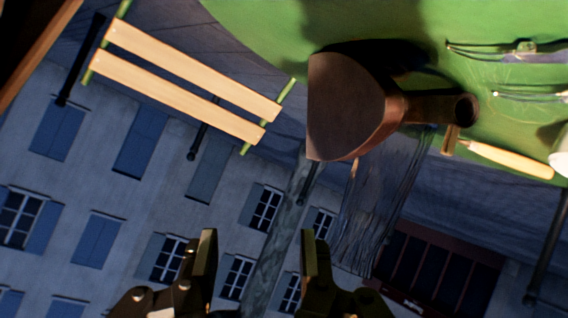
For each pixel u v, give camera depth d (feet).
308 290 0.685
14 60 5.042
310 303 0.663
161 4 11.231
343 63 1.463
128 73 3.325
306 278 0.717
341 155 1.479
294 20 1.490
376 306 0.662
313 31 1.515
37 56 4.914
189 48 14.684
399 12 1.149
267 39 1.800
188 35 13.105
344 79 1.458
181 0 10.292
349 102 1.430
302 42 1.666
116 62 3.264
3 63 5.095
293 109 17.637
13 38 5.234
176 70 3.406
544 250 11.959
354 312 0.673
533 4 0.896
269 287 26.626
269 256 26.548
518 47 1.006
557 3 0.863
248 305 26.482
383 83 1.290
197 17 11.045
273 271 26.591
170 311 0.674
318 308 0.656
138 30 3.194
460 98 1.454
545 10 0.899
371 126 1.314
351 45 1.498
